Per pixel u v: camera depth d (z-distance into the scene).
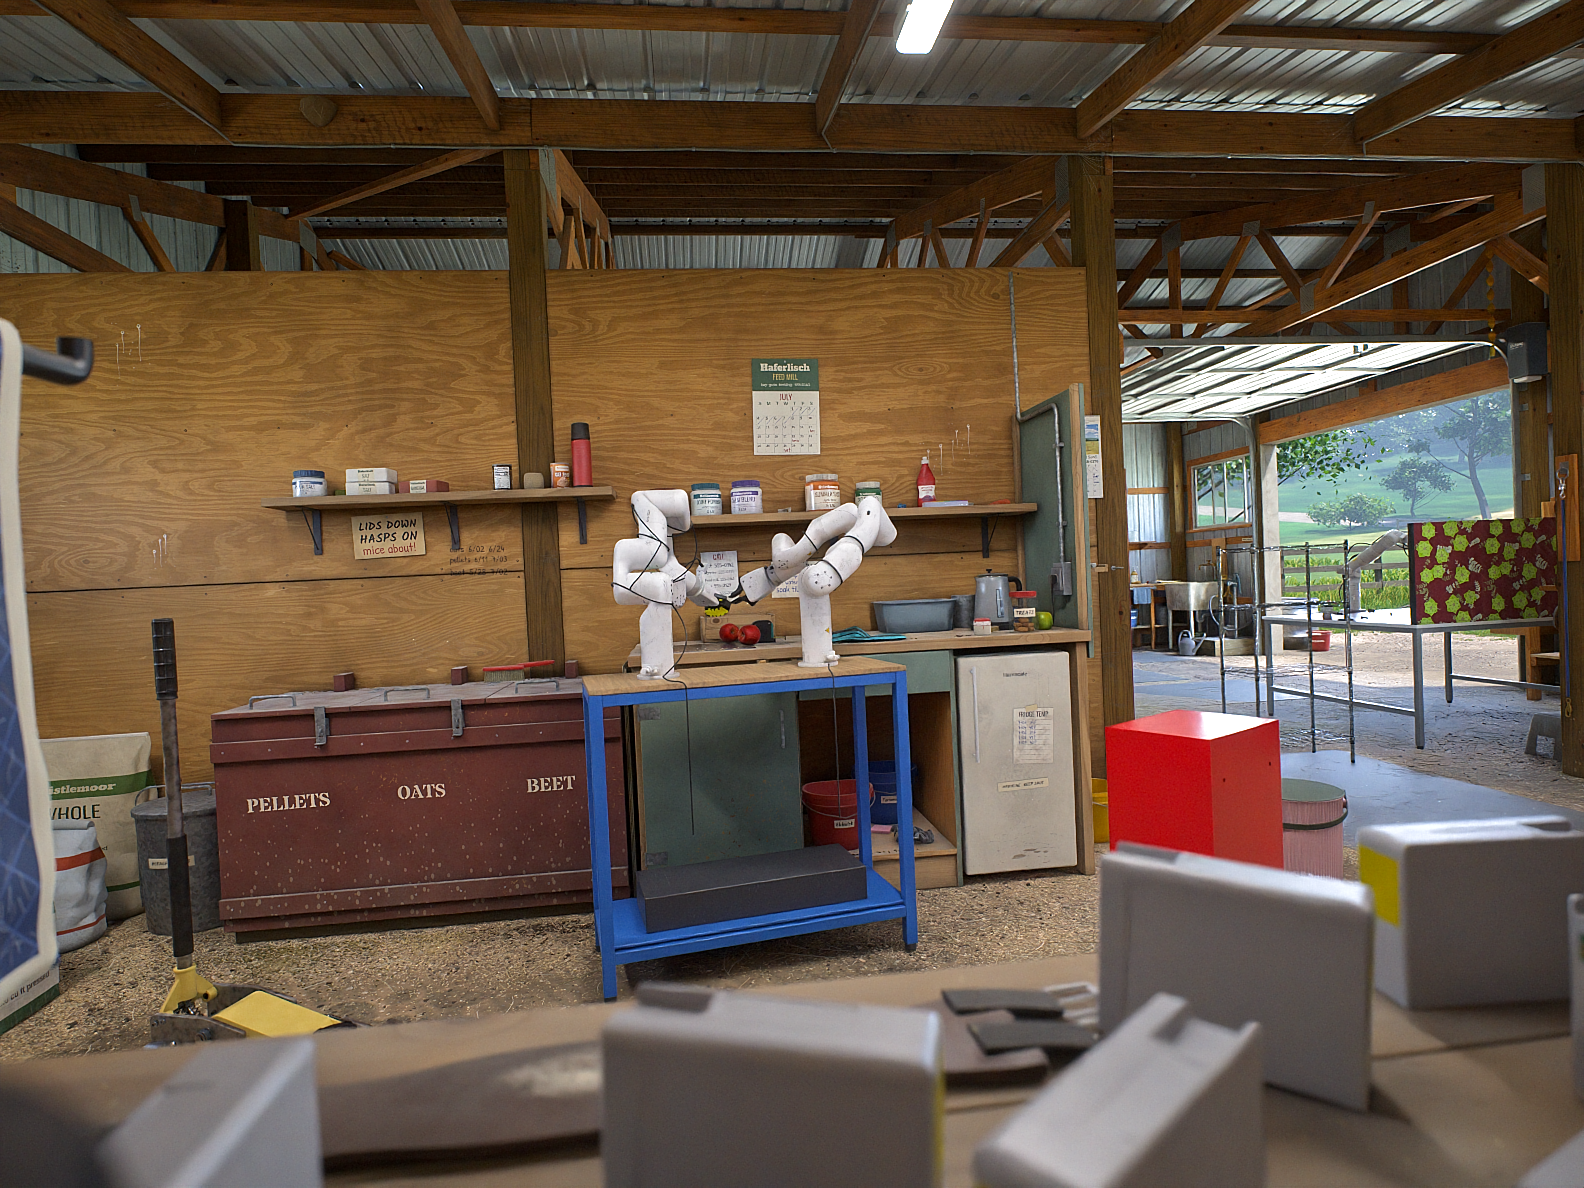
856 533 2.660
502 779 2.908
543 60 3.186
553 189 3.813
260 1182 0.295
